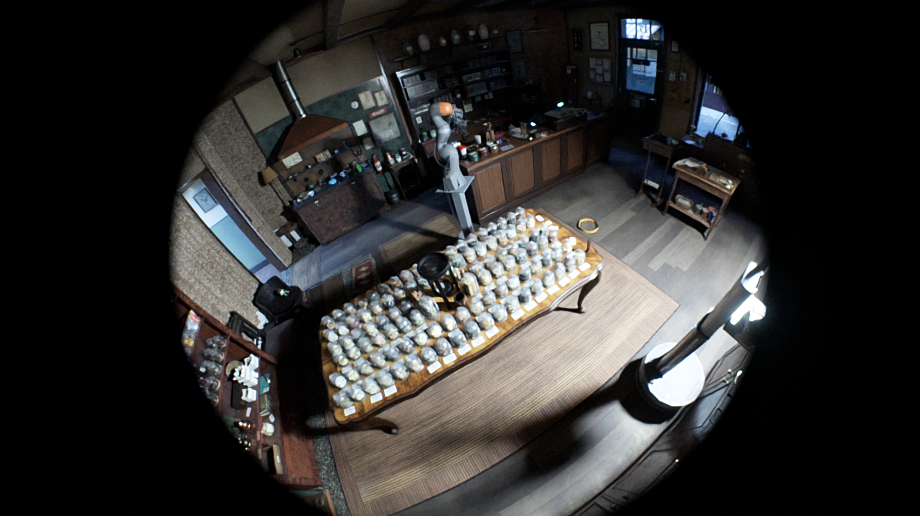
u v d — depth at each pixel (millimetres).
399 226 3903
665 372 1385
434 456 1594
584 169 3925
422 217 3944
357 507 1322
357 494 1403
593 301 2278
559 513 1141
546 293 1597
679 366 1437
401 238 3651
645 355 1618
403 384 1344
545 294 1592
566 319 2216
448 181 2392
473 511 1260
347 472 1541
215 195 2571
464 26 3404
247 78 2275
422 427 1776
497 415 1750
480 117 4450
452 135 4152
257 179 3230
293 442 1529
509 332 1465
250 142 2880
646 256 2494
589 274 1624
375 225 4092
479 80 3914
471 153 2925
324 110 3237
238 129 2673
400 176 4548
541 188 3666
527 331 2222
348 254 3672
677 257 2371
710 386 1214
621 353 1857
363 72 3193
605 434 1458
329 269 3511
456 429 1726
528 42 4047
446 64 3688
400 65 3390
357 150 3859
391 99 3653
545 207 3482
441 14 3091
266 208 3552
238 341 1616
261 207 3494
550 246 1887
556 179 3740
